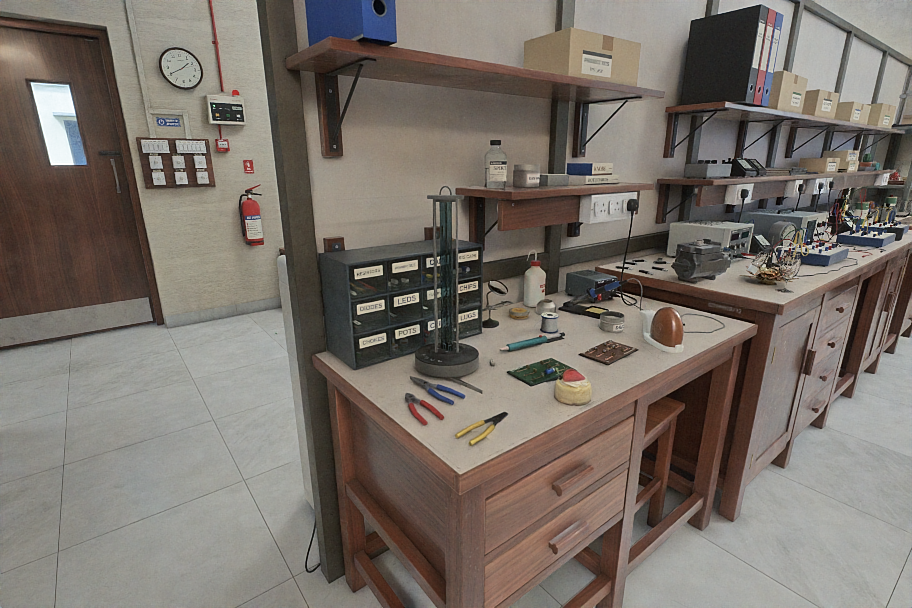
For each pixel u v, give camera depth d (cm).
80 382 280.6
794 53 268.3
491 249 160.1
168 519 172.8
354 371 114.4
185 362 308.2
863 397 260.1
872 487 188.5
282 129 107.5
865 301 246.0
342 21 91.8
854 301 210.1
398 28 121.8
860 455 209.0
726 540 162.4
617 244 201.9
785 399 179.8
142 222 356.5
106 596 142.2
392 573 149.8
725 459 172.4
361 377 111.2
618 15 172.9
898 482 191.4
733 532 165.9
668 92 204.0
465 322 144.5
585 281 169.2
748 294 153.9
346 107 106.6
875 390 268.0
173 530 167.6
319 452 133.3
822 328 186.7
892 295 255.0
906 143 448.3
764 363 152.2
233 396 263.3
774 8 246.5
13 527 169.2
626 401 104.6
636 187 157.5
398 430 90.6
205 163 356.8
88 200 338.8
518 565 97.4
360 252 120.6
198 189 363.3
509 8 142.0
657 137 206.6
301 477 195.5
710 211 254.0
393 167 130.1
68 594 142.9
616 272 187.3
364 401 101.6
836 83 327.5
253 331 364.3
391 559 155.1
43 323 338.8
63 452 212.9
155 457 209.1
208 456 209.7
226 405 253.6
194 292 378.0
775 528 167.7
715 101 194.0
